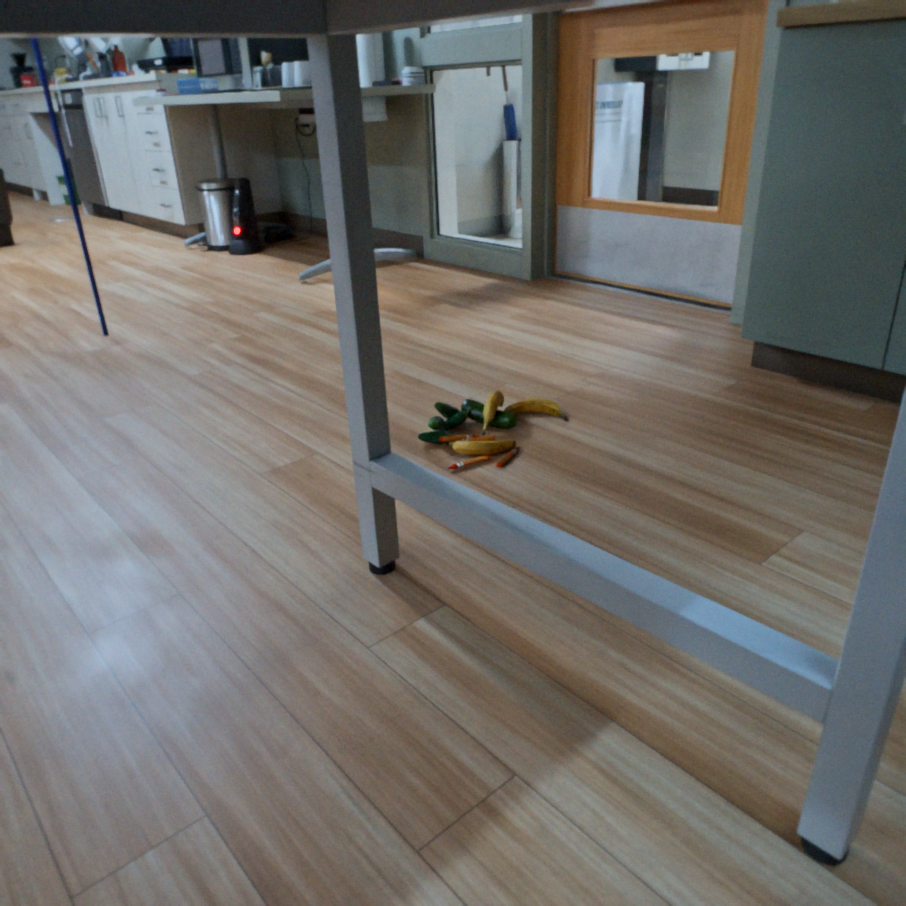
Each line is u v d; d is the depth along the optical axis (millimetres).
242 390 2111
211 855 823
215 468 1678
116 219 5234
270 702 1028
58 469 1705
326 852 821
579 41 2743
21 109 5953
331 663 1093
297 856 818
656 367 2146
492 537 1013
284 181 4410
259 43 3562
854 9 1568
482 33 2911
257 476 1635
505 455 1679
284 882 791
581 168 2916
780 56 1731
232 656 1115
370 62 3230
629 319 2580
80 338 2640
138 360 2391
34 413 2019
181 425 1904
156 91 3755
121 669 1098
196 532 1435
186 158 4074
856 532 1345
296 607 1215
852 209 1718
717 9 2332
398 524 1433
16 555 1387
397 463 1168
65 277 3571
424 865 803
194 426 1895
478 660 1087
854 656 678
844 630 1112
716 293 2644
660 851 806
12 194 7015
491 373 2154
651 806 857
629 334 2430
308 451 1738
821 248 1799
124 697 1046
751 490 1495
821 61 1669
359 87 974
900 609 633
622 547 1333
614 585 873
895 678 662
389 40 3343
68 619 1209
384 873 796
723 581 1232
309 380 2162
